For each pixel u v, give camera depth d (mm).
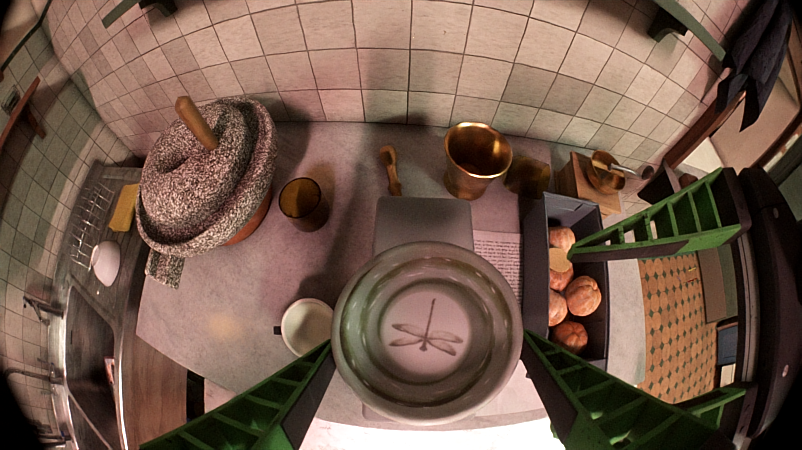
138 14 247
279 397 78
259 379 320
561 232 388
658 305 1102
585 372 67
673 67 283
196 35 348
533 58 391
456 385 100
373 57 434
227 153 315
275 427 52
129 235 433
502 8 319
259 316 376
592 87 411
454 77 460
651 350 951
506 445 332
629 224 87
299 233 455
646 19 234
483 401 84
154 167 283
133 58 342
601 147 562
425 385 102
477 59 417
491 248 445
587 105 455
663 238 71
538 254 374
